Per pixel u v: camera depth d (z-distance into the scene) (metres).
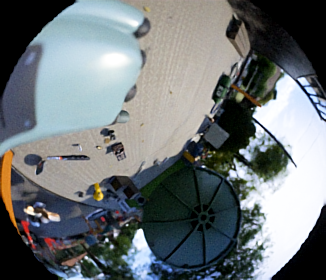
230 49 0.519
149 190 1.722
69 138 0.291
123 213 2.091
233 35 0.317
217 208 1.766
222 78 0.828
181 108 0.762
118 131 0.483
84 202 0.660
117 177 0.760
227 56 0.587
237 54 0.651
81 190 0.538
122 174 0.844
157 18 0.158
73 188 0.460
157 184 1.821
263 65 2.572
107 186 0.789
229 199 1.923
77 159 0.358
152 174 1.587
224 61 0.626
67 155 0.321
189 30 0.254
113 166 0.659
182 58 0.389
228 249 1.113
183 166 2.167
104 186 0.750
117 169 0.726
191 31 0.262
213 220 1.582
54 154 0.260
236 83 2.159
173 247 1.198
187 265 0.933
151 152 0.957
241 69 1.802
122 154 0.561
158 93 0.486
